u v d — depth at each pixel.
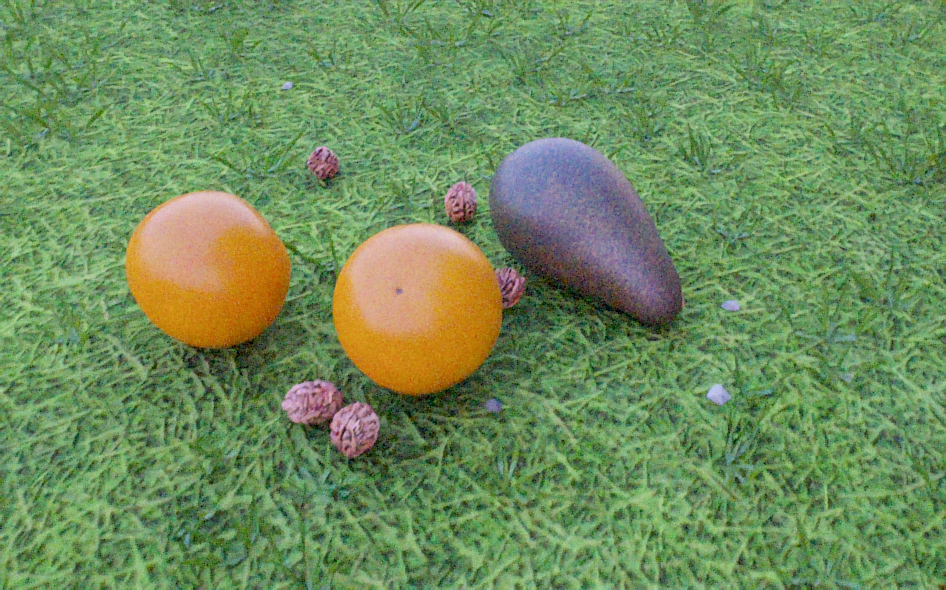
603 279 0.417
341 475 0.339
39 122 0.570
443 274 0.350
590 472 0.354
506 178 0.438
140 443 0.363
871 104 0.642
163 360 0.404
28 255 0.471
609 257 0.414
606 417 0.379
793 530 0.332
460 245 0.362
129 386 0.390
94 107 0.619
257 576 0.312
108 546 0.322
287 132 0.592
